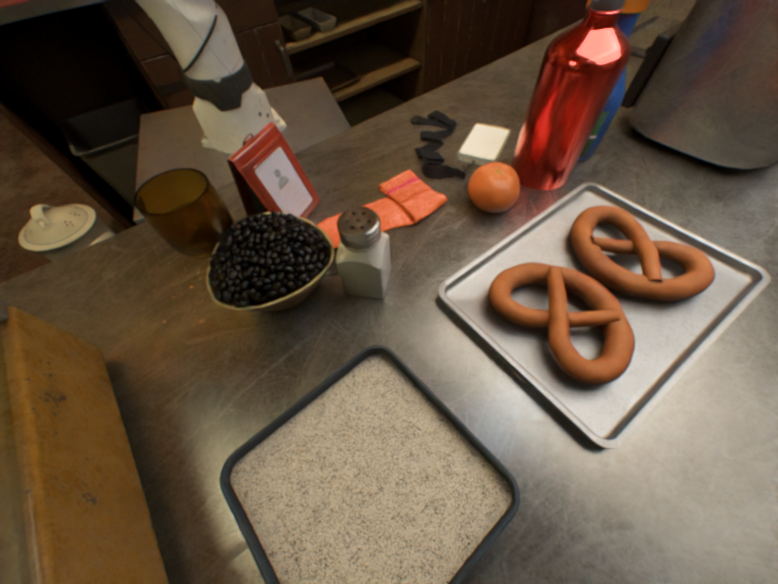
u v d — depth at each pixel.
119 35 1.071
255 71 1.339
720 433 0.279
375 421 0.280
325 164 0.504
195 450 0.289
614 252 0.368
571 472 0.267
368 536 0.237
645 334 0.327
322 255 0.321
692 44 0.402
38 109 1.387
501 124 0.542
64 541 0.185
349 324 0.351
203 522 0.260
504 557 0.240
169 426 0.301
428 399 0.288
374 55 1.918
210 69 0.598
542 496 0.259
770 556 0.237
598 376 0.285
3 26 1.236
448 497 0.248
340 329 0.348
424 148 0.511
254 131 0.704
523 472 0.268
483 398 0.302
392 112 0.577
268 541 0.238
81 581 0.180
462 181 0.468
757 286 0.338
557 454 0.274
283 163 0.389
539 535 0.246
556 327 0.307
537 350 0.323
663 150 0.485
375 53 1.931
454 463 0.260
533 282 0.352
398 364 0.304
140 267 0.408
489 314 0.347
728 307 0.338
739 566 0.234
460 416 0.295
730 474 0.263
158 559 0.233
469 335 0.337
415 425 0.277
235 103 0.650
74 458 0.222
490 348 0.329
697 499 0.255
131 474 0.260
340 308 0.362
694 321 0.333
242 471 0.264
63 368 0.266
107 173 1.303
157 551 0.237
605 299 0.323
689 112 0.431
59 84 1.405
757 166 0.428
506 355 0.309
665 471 0.265
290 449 0.271
